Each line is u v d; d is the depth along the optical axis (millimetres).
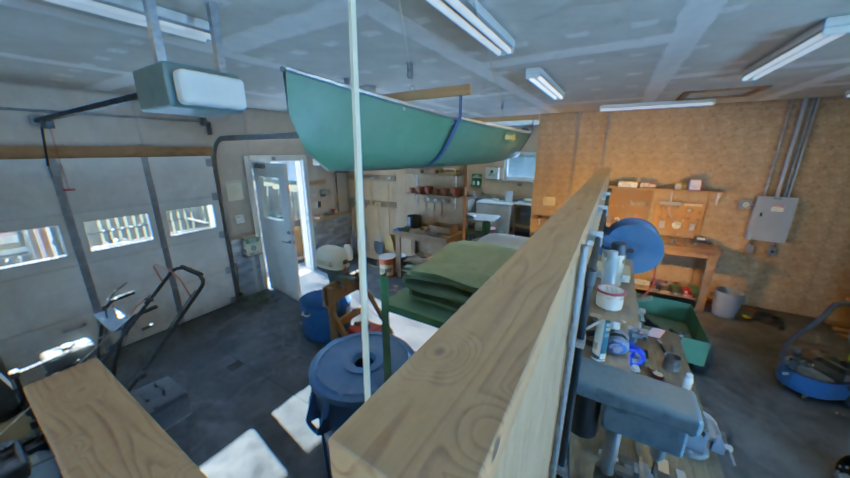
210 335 3798
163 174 3658
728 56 2049
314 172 5588
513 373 294
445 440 226
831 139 3727
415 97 2240
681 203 4590
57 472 1535
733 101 3998
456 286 947
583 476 1312
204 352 3479
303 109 1482
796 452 2316
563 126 5192
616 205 5026
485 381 284
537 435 521
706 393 2876
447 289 993
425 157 2184
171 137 3741
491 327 370
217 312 4335
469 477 201
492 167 8565
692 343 2809
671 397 952
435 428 236
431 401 262
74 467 459
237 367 3252
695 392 1763
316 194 5693
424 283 1050
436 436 230
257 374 3135
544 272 535
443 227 4922
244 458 2282
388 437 229
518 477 388
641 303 3733
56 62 2141
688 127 4375
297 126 1495
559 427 888
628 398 958
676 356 1960
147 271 3654
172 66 1144
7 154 2733
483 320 385
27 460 1437
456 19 1285
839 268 3926
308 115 1503
